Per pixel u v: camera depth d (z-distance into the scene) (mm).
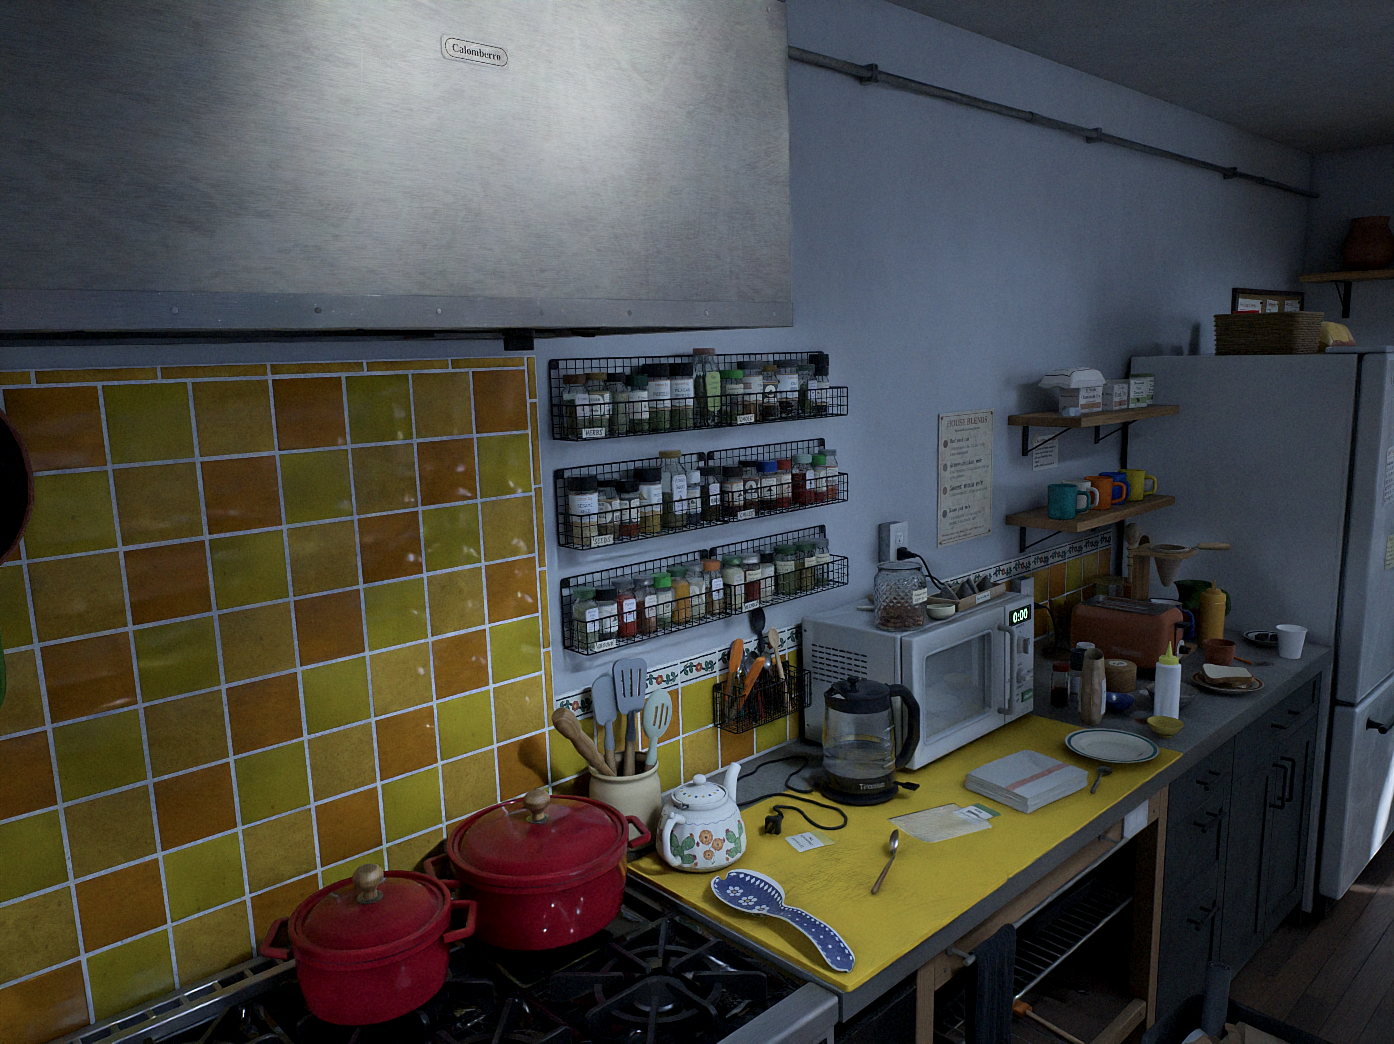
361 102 917
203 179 834
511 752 1844
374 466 1605
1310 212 4491
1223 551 3235
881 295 2461
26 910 1335
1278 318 3125
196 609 1443
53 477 1305
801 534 2351
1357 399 2919
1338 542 2993
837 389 2268
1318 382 2973
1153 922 2311
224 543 1460
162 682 1422
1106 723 2448
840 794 2048
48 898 1352
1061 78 2930
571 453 1878
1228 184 3849
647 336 1973
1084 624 2836
